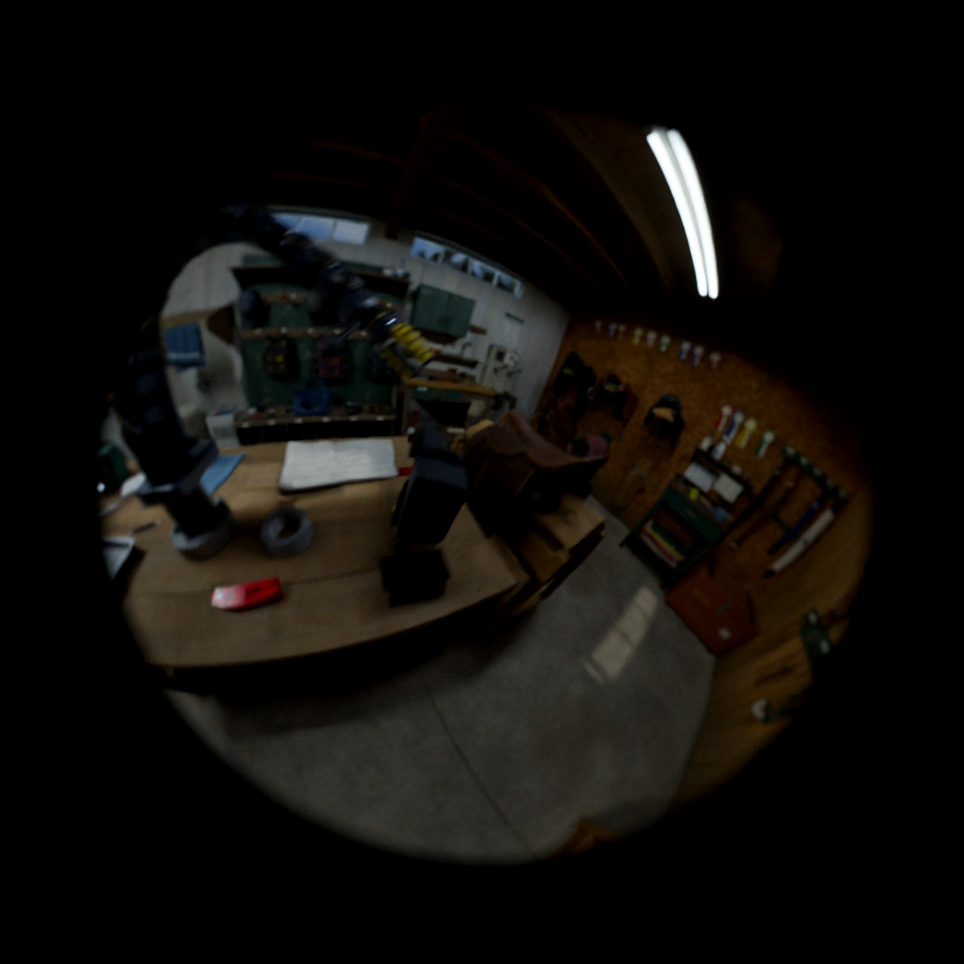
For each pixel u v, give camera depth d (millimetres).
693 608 1102
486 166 471
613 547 1841
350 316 222
